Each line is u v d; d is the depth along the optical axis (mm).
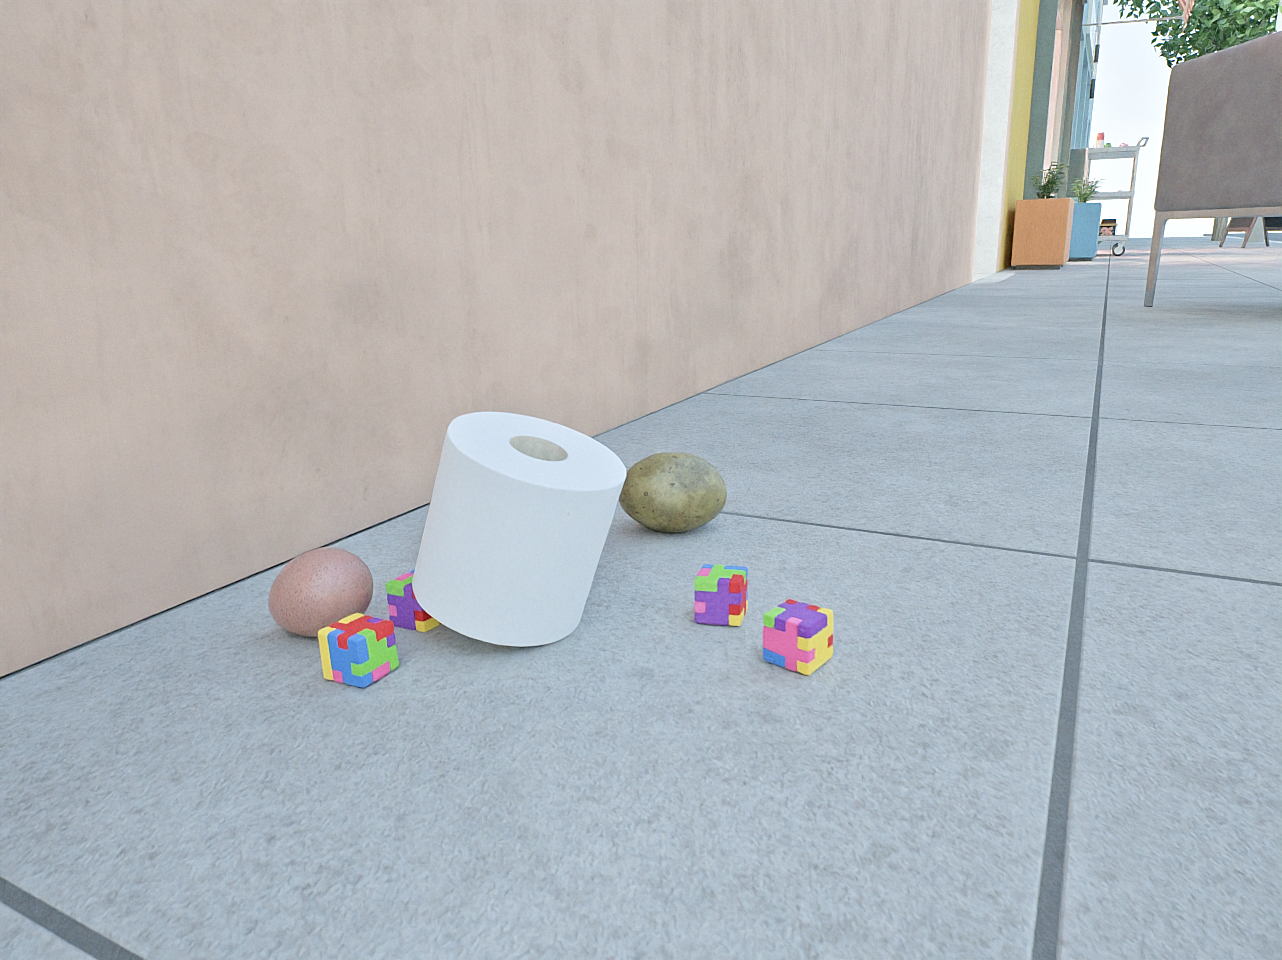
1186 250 8552
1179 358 1711
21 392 542
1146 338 2026
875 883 355
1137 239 15596
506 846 383
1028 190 6195
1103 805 399
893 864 365
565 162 1048
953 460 1002
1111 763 430
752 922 336
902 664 534
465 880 363
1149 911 336
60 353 560
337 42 729
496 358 968
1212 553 698
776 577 674
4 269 526
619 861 372
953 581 657
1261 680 503
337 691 520
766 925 335
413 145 820
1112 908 338
